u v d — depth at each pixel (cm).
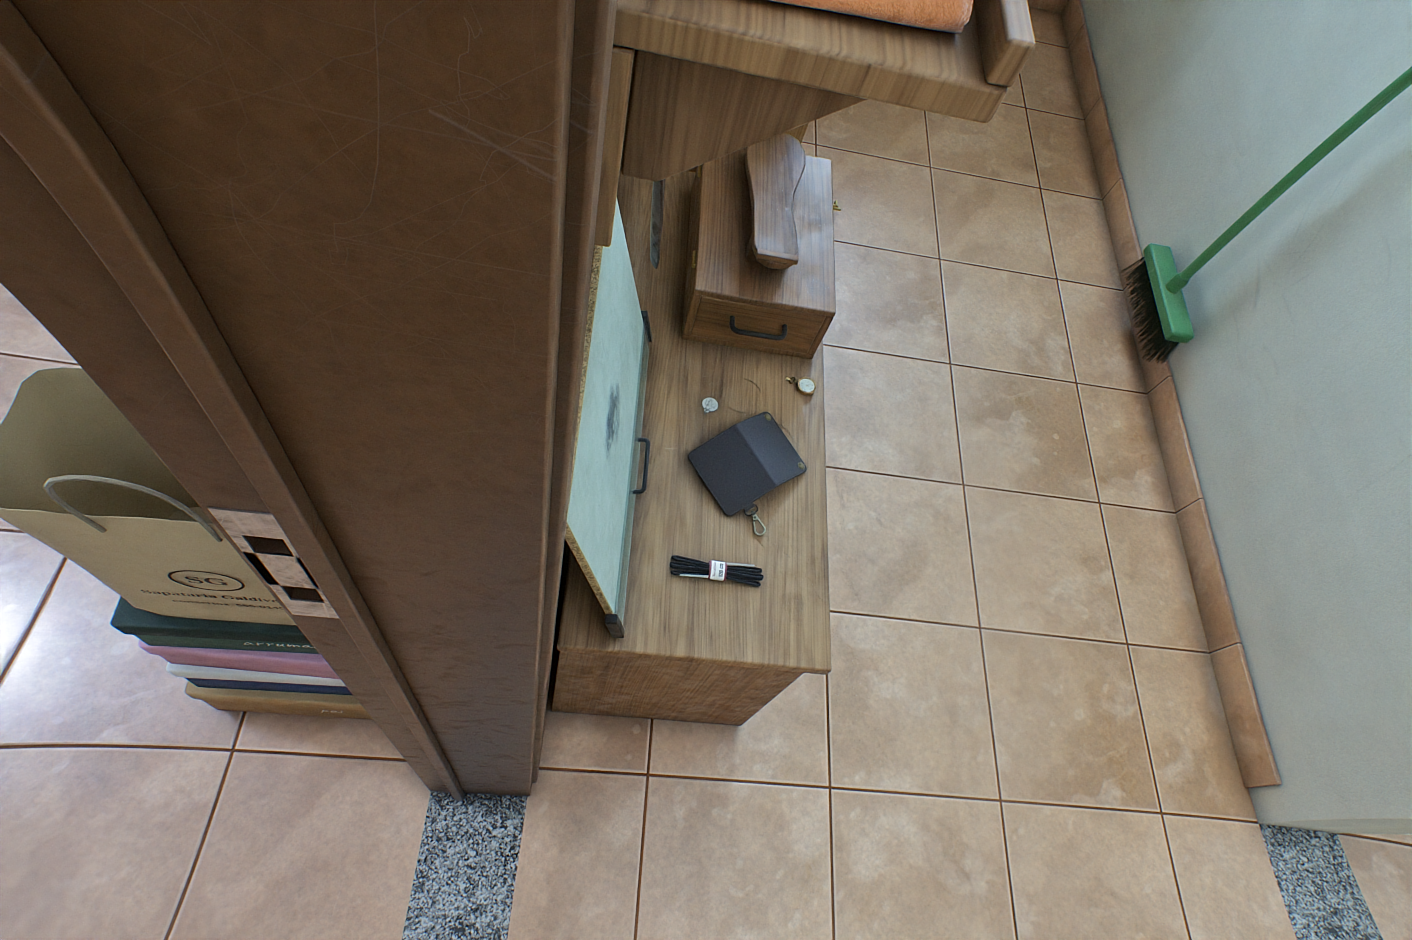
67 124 18.9
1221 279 186.0
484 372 28.2
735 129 42.0
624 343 103.9
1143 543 183.5
